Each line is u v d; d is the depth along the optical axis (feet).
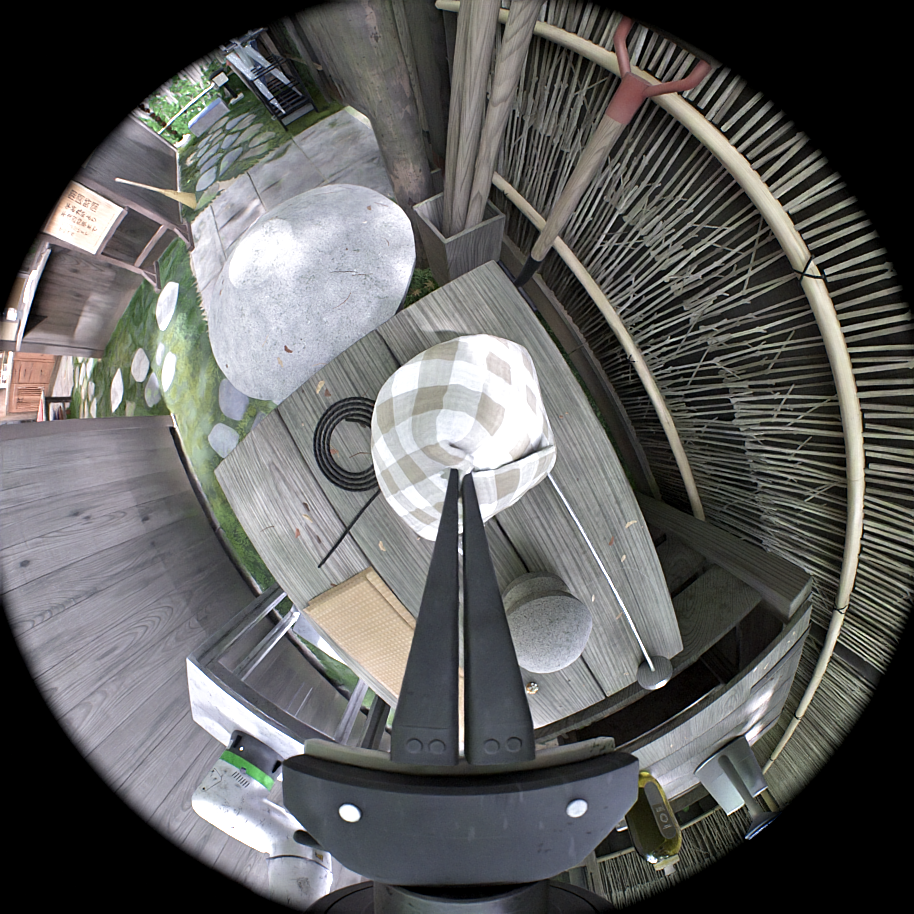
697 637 1.110
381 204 1.063
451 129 1.036
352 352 0.883
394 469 0.586
